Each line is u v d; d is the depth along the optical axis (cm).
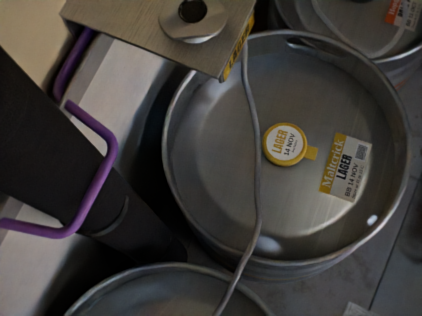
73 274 97.4
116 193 64.3
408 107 144.5
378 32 112.3
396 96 89.8
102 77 75.4
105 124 83.1
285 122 94.0
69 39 58.4
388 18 112.5
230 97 96.7
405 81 128.9
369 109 96.0
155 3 53.9
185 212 87.0
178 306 87.9
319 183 91.2
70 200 53.6
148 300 88.8
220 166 93.4
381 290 132.8
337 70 99.3
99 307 90.9
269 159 90.4
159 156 118.5
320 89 96.0
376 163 92.7
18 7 48.0
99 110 78.9
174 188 88.3
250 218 90.9
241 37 53.3
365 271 134.2
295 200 90.8
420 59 118.6
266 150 90.3
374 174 92.2
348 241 91.3
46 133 42.3
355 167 91.8
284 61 99.5
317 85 96.3
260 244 90.9
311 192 90.9
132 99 89.5
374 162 92.5
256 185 88.9
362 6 113.3
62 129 45.6
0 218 52.9
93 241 100.3
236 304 89.0
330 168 91.6
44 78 56.9
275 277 102.2
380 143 94.1
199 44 52.4
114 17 53.8
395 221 136.9
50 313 94.5
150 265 85.2
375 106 97.0
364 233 91.6
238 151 93.5
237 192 92.0
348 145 92.7
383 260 134.6
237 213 91.3
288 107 95.0
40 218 75.2
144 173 113.1
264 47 99.3
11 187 45.1
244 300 89.8
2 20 46.7
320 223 90.0
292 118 94.2
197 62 51.9
